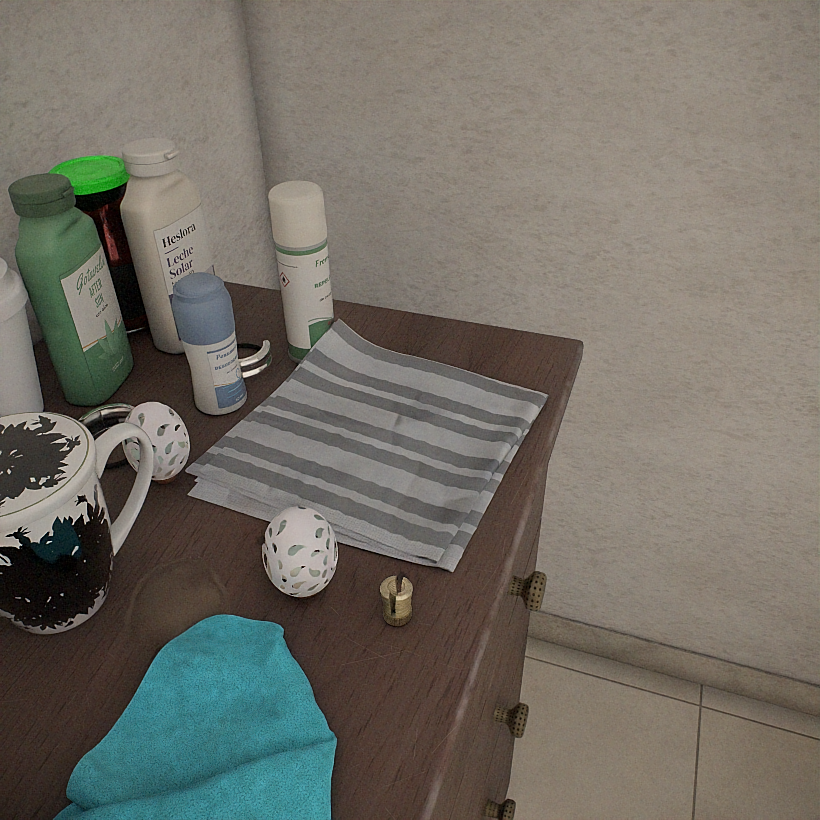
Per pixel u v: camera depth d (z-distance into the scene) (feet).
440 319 2.403
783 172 2.812
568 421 3.783
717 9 2.590
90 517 1.396
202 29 2.918
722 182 2.903
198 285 1.843
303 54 3.162
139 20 2.589
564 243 3.255
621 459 3.809
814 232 2.895
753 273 3.061
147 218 2.009
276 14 3.104
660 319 3.308
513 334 2.326
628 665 4.645
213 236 3.254
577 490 4.020
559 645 4.766
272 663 1.406
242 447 1.914
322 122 3.307
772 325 3.157
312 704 1.344
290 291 2.084
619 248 3.187
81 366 1.992
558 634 4.705
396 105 3.155
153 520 1.741
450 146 3.178
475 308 3.588
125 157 1.980
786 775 4.103
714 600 4.143
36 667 1.446
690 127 2.830
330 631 1.496
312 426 1.974
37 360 2.265
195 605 1.548
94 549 1.427
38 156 2.296
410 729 1.334
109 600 1.566
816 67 2.591
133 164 1.975
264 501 1.768
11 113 2.176
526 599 2.015
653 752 4.217
